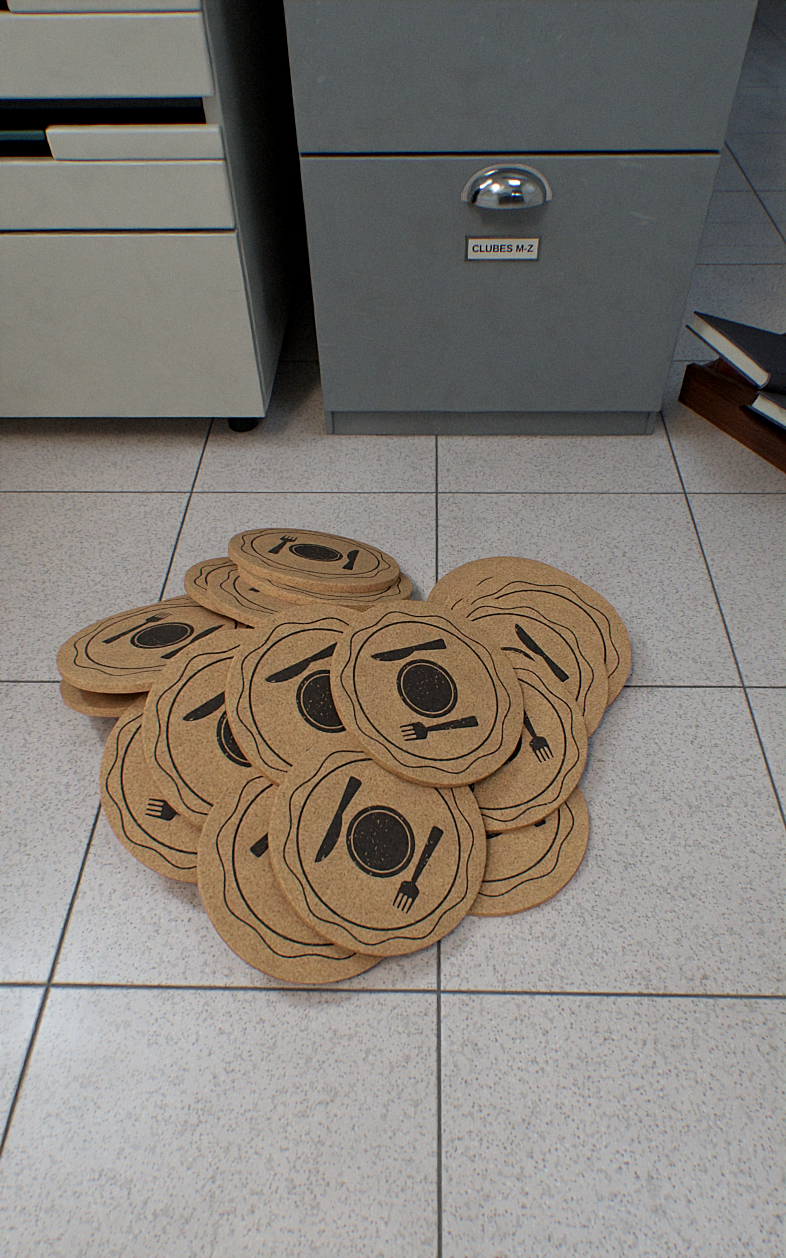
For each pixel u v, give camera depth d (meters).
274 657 0.806
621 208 0.992
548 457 1.214
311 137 0.943
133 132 0.923
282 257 1.312
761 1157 0.645
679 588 1.040
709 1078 0.682
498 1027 0.709
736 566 1.064
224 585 0.912
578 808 0.832
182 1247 0.614
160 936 0.764
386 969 0.742
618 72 0.891
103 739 0.905
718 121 0.923
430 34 0.870
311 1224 0.622
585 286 1.061
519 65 0.888
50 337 1.104
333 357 1.141
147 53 0.868
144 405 1.177
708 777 0.864
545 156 0.954
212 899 0.706
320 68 0.894
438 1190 0.636
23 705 0.937
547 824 0.821
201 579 0.945
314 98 0.915
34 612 1.029
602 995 0.727
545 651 0.921
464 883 0.766
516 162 0.957
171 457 1.226
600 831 0.826
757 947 0.750
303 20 0.863
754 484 1.168
